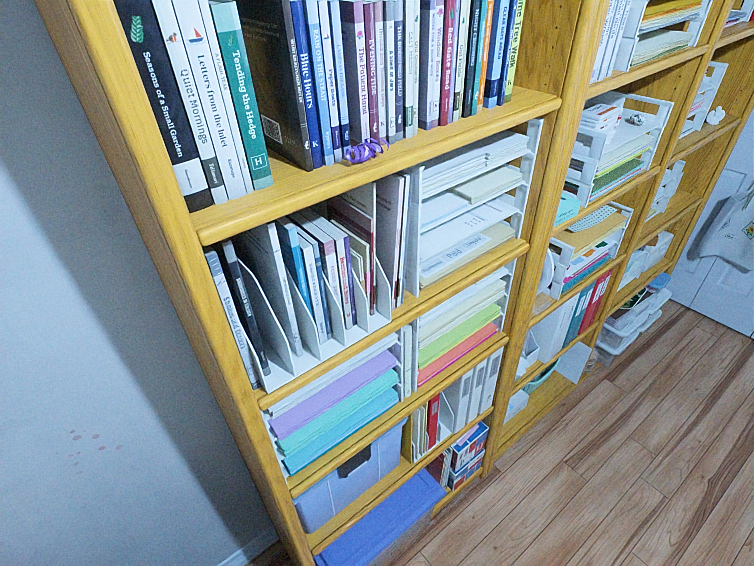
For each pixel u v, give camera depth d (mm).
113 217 739
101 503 1026
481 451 1602
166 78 452
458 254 961
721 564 1487
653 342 2268
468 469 1605
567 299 1372
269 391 728
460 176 822
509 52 744
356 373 948
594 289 1541
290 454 893
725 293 2254
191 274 508
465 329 1127
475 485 1733
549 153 896
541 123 874
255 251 715
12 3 546
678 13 977
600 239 1339
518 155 901
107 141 544
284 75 552
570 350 1924
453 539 1585
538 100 813
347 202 777
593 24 751
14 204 646
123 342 862
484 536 1588
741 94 1572
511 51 754
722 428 1876
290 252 670
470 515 1646
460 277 945
